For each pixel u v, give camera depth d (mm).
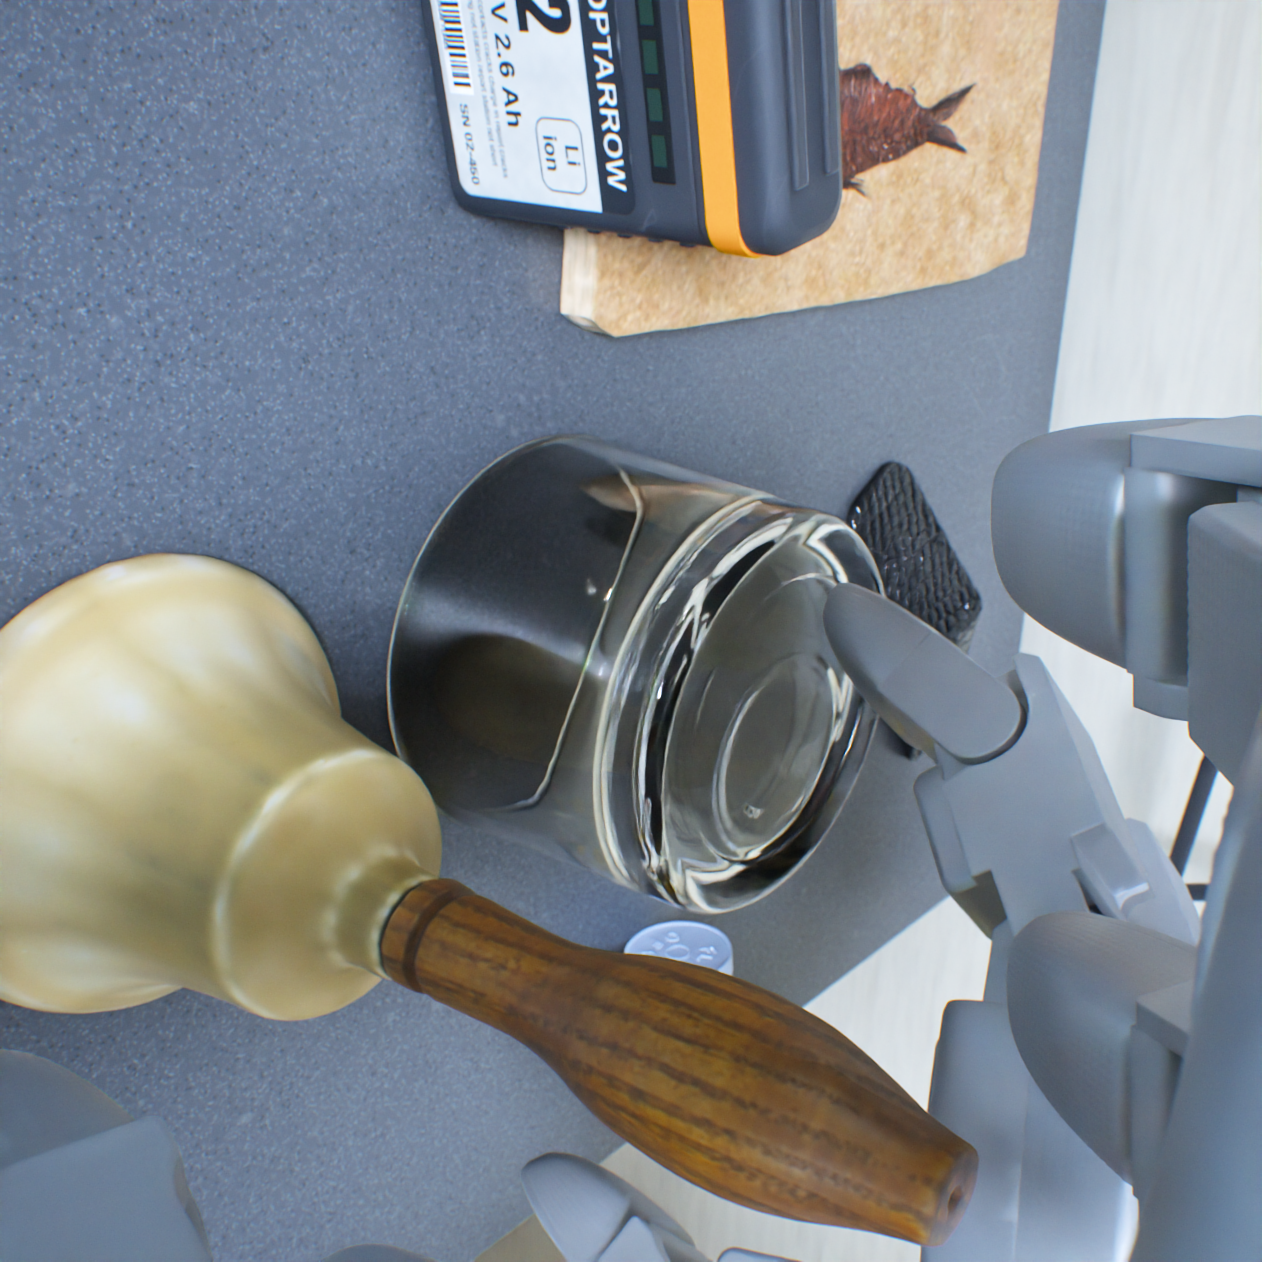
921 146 395
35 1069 109
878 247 392
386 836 236
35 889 240
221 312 259
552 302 319
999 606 529
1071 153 481
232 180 254
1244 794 70
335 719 251
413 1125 356
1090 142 490
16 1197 89
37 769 237
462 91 274
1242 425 141
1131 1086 160
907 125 387
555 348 324
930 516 454
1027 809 237
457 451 310
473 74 270
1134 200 486
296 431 277
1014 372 491
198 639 253
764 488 398
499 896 358
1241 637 113
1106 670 537
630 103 252
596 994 201
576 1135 411
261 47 251
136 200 241
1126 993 162
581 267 315
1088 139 490
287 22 254
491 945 216
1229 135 463
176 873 228
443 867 340
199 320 256
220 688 246
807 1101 183
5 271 228
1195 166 472
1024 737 244
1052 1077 172
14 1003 261
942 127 400
